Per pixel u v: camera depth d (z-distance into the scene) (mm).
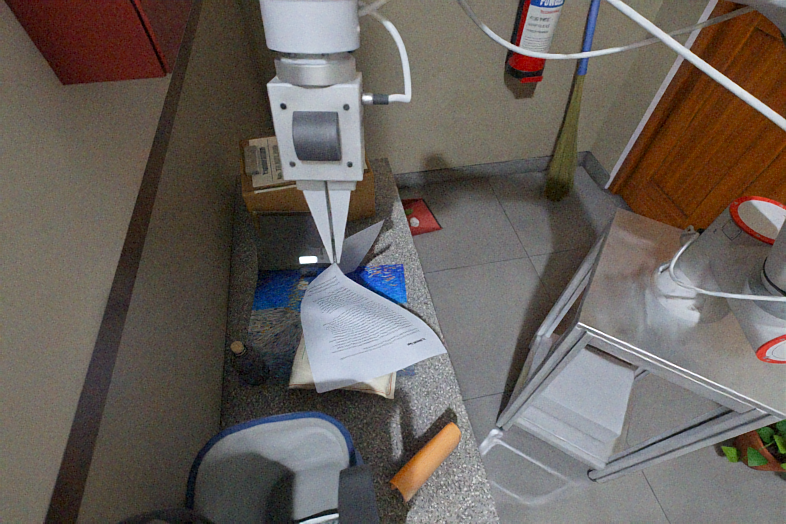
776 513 1202
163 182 494
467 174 2101
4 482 221
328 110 340
